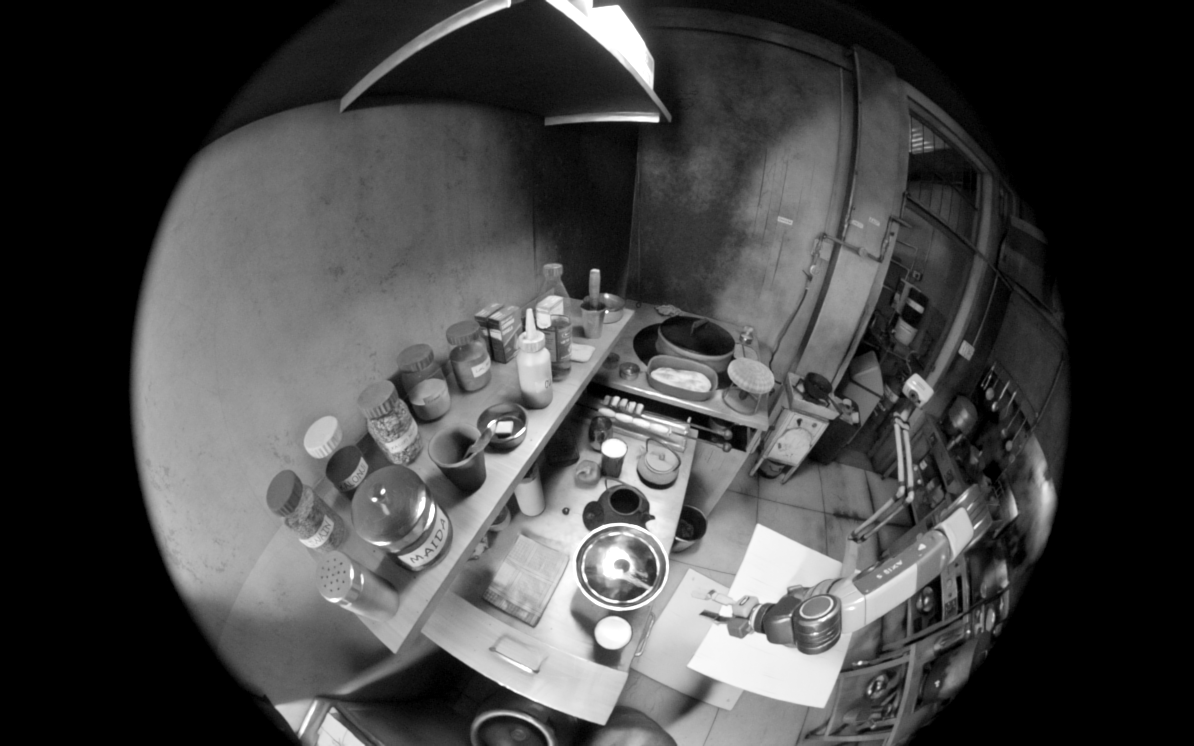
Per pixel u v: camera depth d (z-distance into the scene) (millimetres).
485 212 565
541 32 148
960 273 1048
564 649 523
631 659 506
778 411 1698
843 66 422
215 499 110
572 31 152
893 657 436
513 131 515
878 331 2422
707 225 1452
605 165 1033
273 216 156
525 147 581
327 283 289
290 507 199
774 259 1404
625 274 1784
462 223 516
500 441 451
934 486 1185
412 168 344
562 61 238
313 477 316
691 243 1552
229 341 145
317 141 156
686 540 1438
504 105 431
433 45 120
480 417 483
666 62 887
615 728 462
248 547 154
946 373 1102
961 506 140
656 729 451
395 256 397
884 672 433
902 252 2063
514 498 869
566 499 882
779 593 646
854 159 790
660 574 537
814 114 774
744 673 462
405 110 257
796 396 1544
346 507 334
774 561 737
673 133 1183
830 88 601
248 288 158
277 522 230
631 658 508
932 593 585
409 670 521
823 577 655
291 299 236
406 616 235
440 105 310
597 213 1125
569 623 581
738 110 960
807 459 2014
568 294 1115
